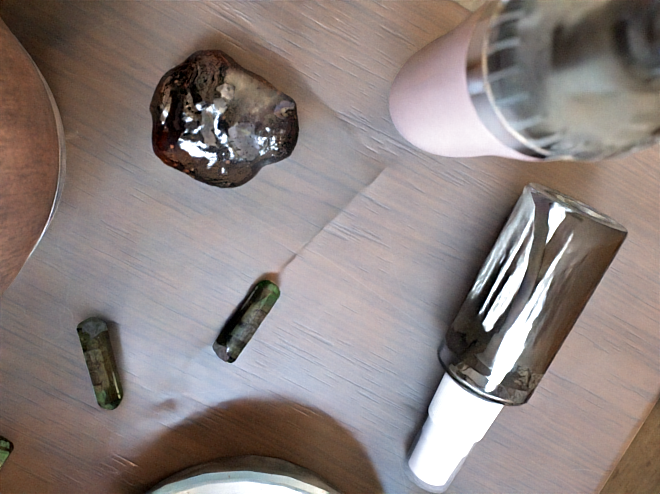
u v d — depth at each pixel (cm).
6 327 26.8
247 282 26.9
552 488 28.6
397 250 26.9
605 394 28.1
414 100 17.8
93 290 26.7
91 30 25.4
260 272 26.8
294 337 27.3
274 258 26.8
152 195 26.3
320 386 27.6
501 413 28.0
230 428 27.7
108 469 27.7
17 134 18.3
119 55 25.5
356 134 26.3
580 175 26.8
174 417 27.5
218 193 26.4
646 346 27.9
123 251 26.5
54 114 23.4
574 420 28.2
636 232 27.2
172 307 26.9
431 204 26.7
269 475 24.3
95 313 26.8
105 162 26.0
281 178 26.4
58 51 25.4
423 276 27.1
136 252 26.6
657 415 113.6
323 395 27.6
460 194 26.7
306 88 25.9
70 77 25.6
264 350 27.3
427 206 26.7
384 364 27.5
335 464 28.1
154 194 26.3
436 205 26.7
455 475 28.3
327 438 27.9
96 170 26.1
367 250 26.9
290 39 25.7
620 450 28.5
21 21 25.2
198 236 26.6
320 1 25.5
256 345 27.2
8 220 18.4
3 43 18.9
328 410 27.7
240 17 25.5
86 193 26.2
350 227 26.7
